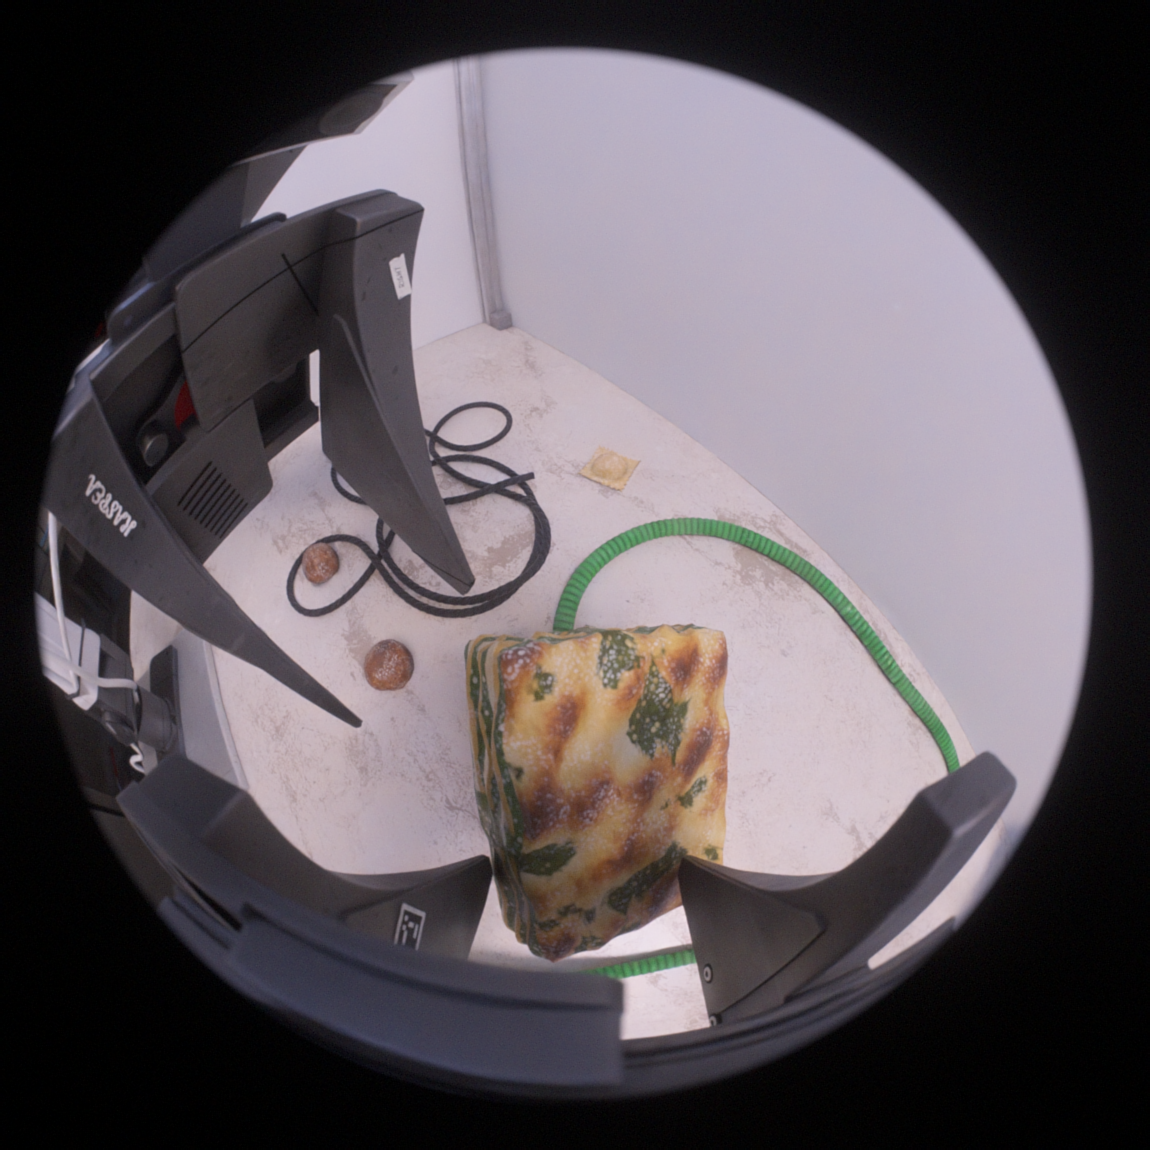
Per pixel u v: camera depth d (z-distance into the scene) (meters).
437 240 0.459
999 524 0.164
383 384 0.089
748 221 0.212
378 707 0.309
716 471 0.428
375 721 0.303
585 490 0.417
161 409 0.056
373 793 0.272
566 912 0.093
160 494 0.063
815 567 0.345
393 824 0.259
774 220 0.192
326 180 0.248
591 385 0.513
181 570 0.056
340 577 0.374
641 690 0.118
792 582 0.356
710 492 0.413
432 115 0.226
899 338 0.178
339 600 0.352
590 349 0.506
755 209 0.196
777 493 0.391
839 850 0.224
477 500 0.415
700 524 0.372
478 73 0.158
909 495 0.248
